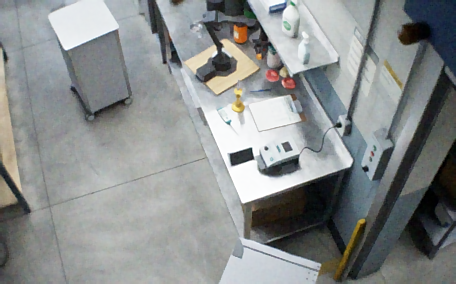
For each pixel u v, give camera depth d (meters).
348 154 3.211
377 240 3.226
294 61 2.990
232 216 3.831
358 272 3.647
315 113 3.455
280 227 3.782
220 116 3.443
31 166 4.297
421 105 2.132
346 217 3.586
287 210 3.714
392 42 2.381
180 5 4.027
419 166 2.552
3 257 3.789
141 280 3.769
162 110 4.608
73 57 3.920
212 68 3.580
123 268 3.819
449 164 3.388
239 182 3.176
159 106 4.632
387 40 2.418
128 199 4.133
